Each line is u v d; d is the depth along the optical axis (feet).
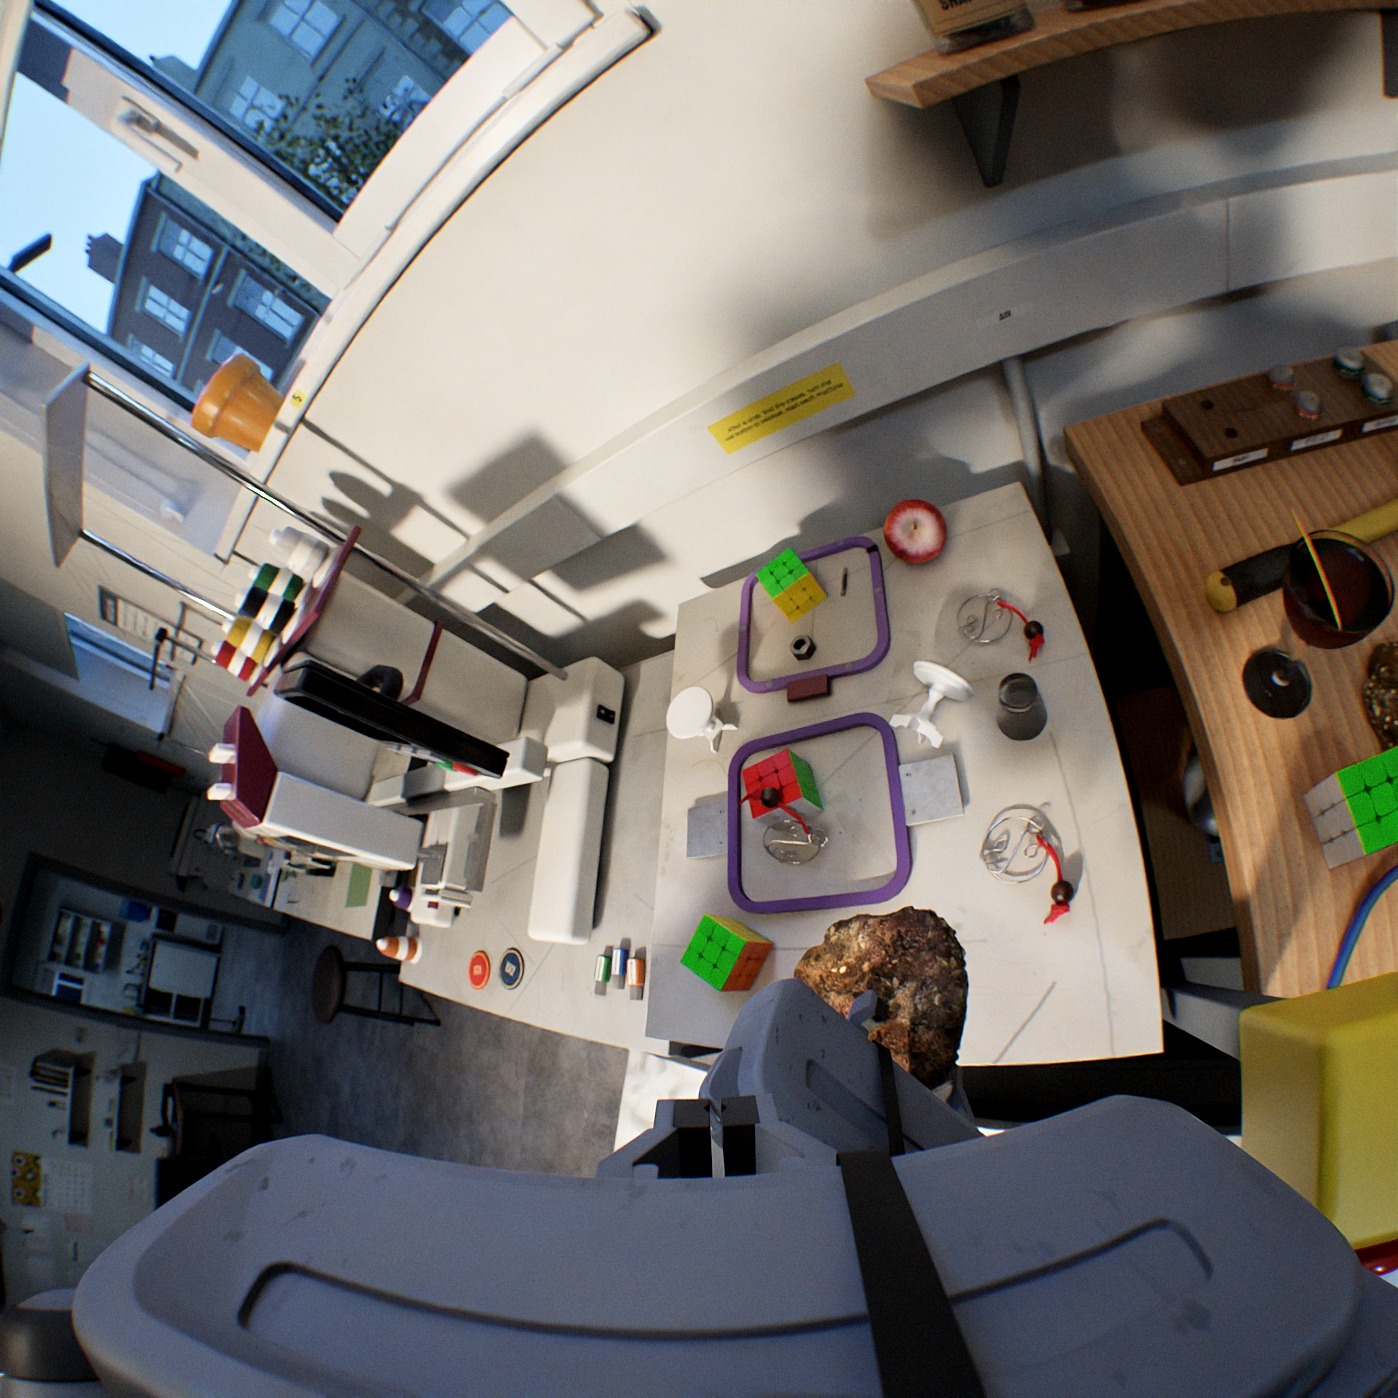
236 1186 0.184
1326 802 0.649
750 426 1.753
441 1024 6.328
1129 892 1.072
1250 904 0.754
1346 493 0.787
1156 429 1.204
